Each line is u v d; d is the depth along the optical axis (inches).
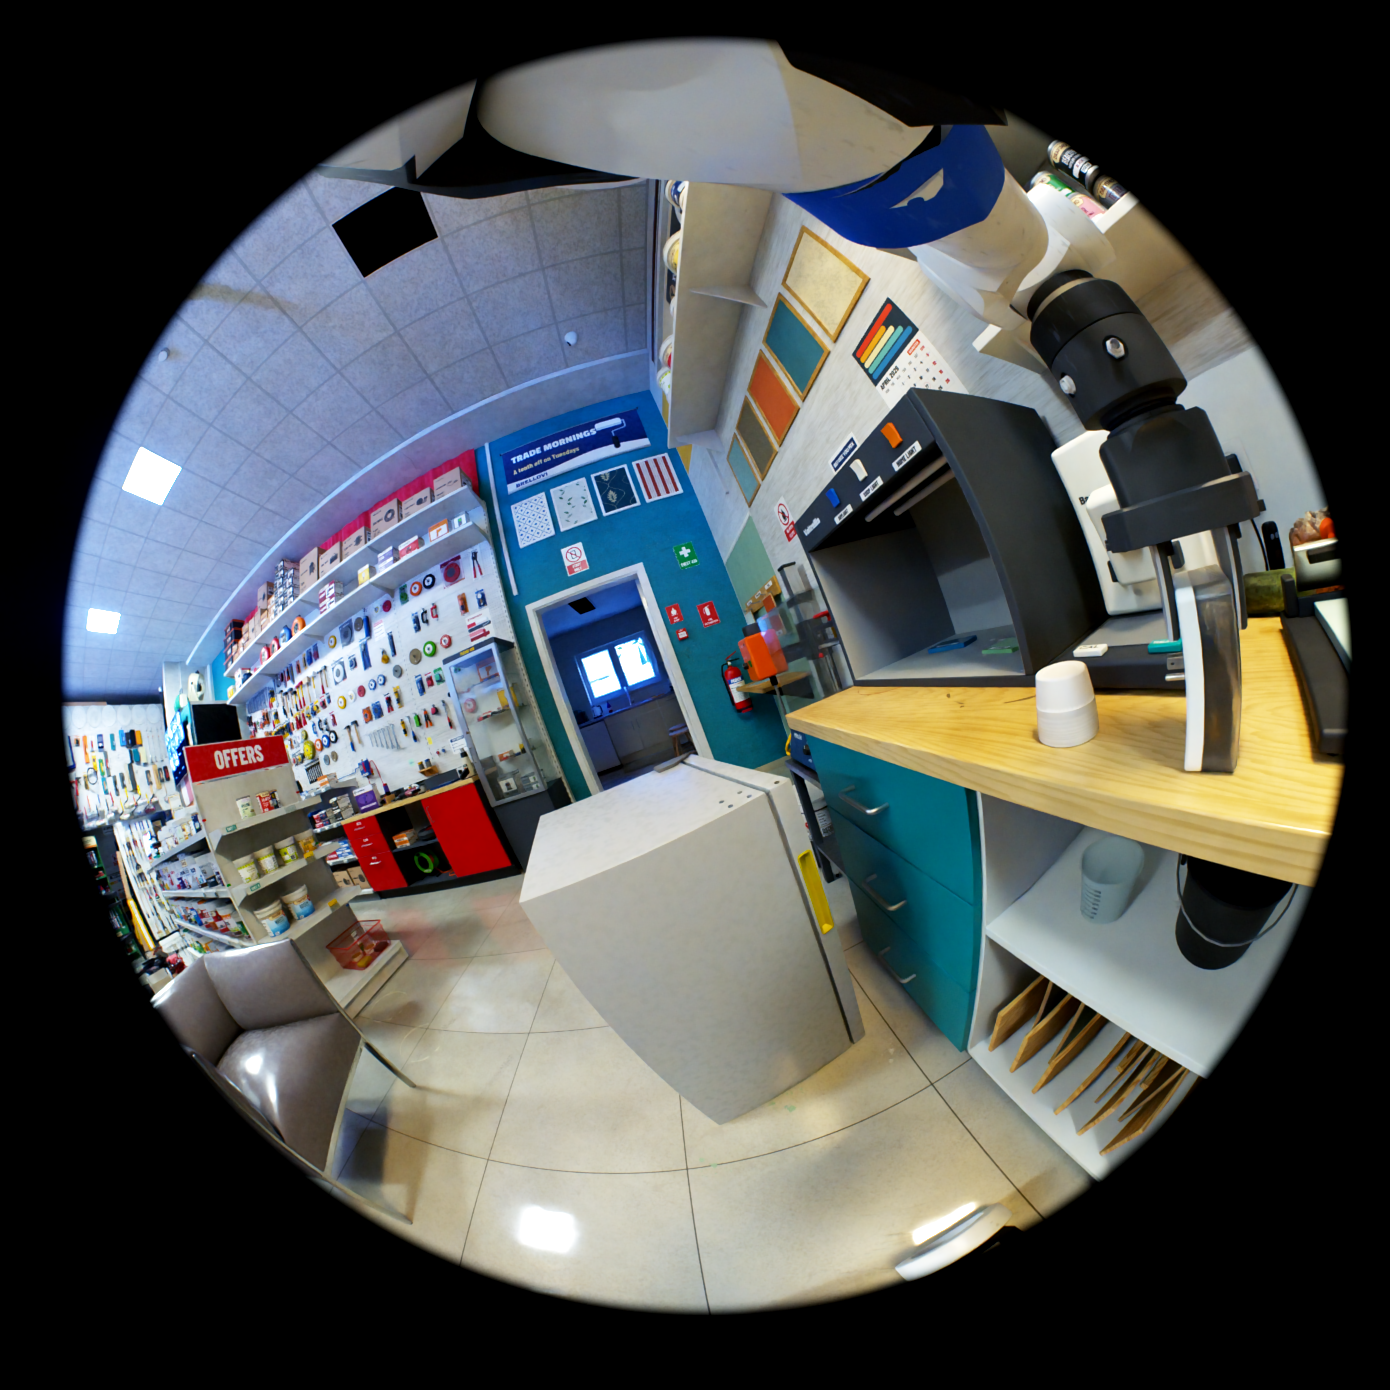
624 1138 14.58
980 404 13.87
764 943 19.87
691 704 121.52
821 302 28.08
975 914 13.17
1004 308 3.21
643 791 30.61
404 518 94.79
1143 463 2.74
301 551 94.17
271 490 57.13
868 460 19.47
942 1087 12.36
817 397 40.85
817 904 22.25
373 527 92.40
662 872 18.25
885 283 19.15
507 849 94.77
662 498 122.43
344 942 40.74
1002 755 10.03
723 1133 14.77
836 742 23.33
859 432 37.35
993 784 9.87
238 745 32.73
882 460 18.30
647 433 122.64
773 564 83.40
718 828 19.79
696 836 19.25
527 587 116.47
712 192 17.21
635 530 121.31
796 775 52.80
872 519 32.68
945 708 17.27
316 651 99.08
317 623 89.70
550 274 54.17
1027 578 13.54
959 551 29.95
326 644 100.68
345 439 68.11
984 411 13.87
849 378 33.25
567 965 15.34
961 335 16.96
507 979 44.72
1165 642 5.76
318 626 91.80
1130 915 6.52
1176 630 3.38
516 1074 22.92
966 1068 12.99
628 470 121.48
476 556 109.96
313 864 44.02
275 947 12.75
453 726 108.61
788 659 67.45
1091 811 5.71
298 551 92.54
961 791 13.26
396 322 42.34
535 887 16.64
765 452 62.87
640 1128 16.03
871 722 20.74
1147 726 5.66
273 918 22.71
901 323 21.48
